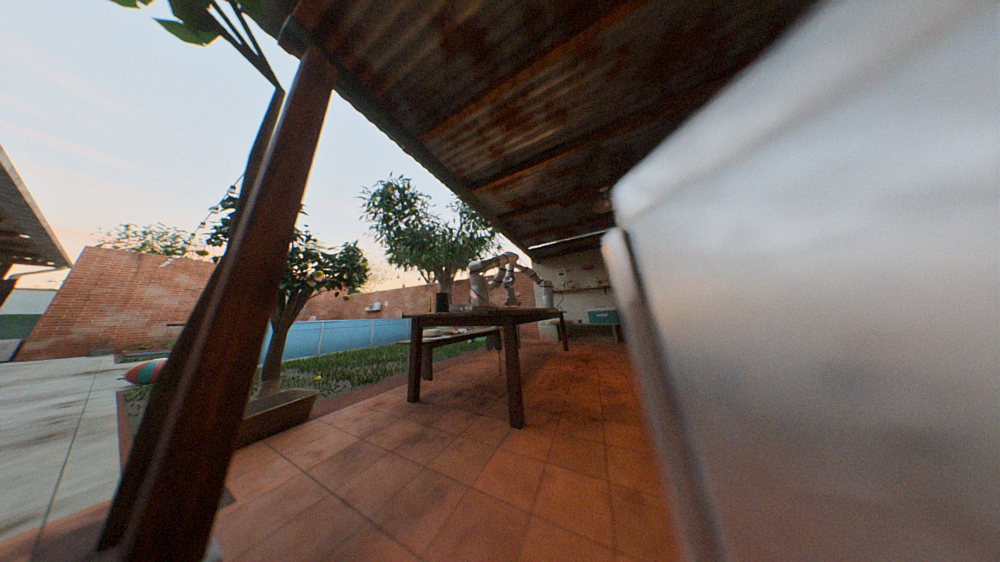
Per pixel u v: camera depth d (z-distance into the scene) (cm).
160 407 55.1
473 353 277.4
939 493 8.5
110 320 407.3
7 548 47.6
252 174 79.7
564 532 46.9
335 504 56.1
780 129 13.4
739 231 14.5
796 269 12.1
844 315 10.6
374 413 109.6
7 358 339.8
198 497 41.4
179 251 288.5
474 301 92.4
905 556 9.2
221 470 44.3
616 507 52.4
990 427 7.6
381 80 104.8
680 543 19.6
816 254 11.4
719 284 15.8
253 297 53.2
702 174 17.9
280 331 143.0
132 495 49.8
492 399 122.5
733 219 14.9
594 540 45.0
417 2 80.5
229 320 49.0
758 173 13.6
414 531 48.2
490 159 161.2
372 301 701.5
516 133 140.7
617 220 287.4
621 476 62.2
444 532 47.8
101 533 47.2
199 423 43.0
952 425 8.2
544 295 159.9
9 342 342.8
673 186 20.4
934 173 8.5
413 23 85.4
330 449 80.2
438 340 177.7
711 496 16.5
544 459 70.6
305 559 43.3
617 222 293.8
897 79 9.2
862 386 10.1
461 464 69.6
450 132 136.7
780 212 12.6
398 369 202.5
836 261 10.8
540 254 420.2
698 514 18.6
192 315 62.3
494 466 68.1
